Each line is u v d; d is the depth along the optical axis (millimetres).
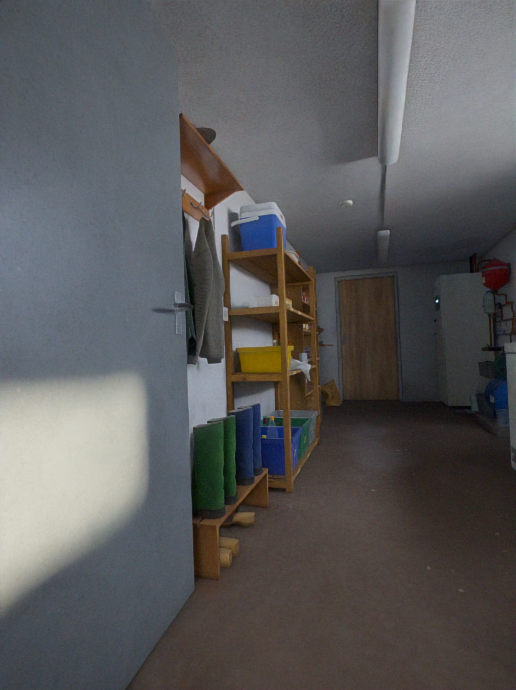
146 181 1176
